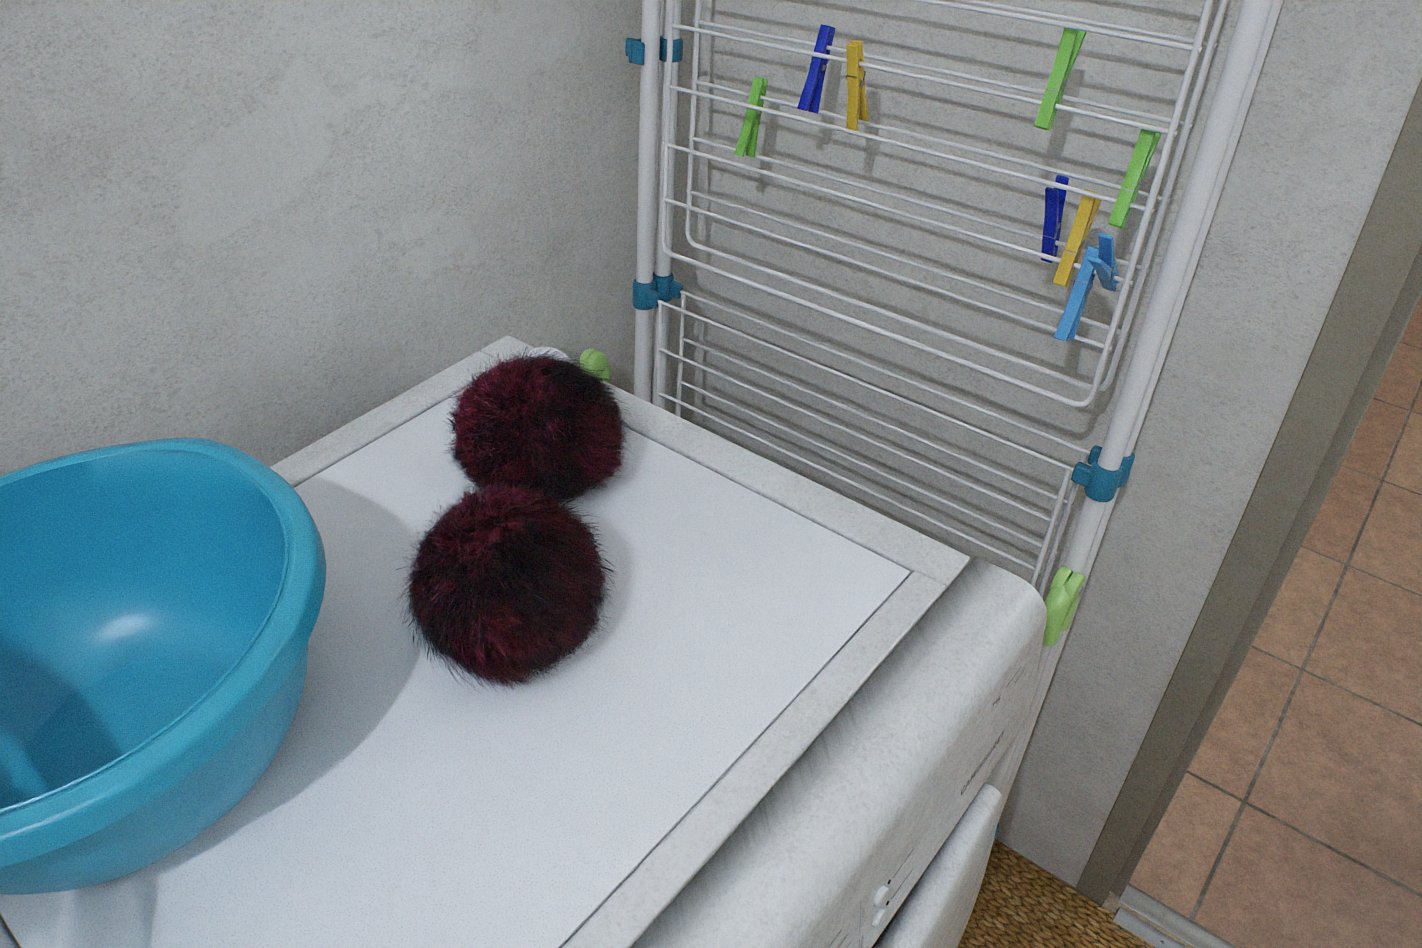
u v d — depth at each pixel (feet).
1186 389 2.882
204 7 2.304
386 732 1.893
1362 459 6.869
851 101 2.750
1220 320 2.708
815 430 4.035
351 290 2.965
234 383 2.779
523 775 1.814
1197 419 2.908
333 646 2.067
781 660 2.015
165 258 2.479
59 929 1.583
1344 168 2.310
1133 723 3.712
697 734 1.878
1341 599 5.826
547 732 1.888
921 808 1.905
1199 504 3.049
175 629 2.061
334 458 2.564
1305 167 2.367
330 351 2.993
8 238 2.171
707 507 2.391
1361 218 2.342
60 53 2.103
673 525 2.343
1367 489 6.613
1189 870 4.519
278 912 1.609
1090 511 2.759
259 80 2.484
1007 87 2.566
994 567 2.193
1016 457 3.431
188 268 2.538
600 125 3.500
